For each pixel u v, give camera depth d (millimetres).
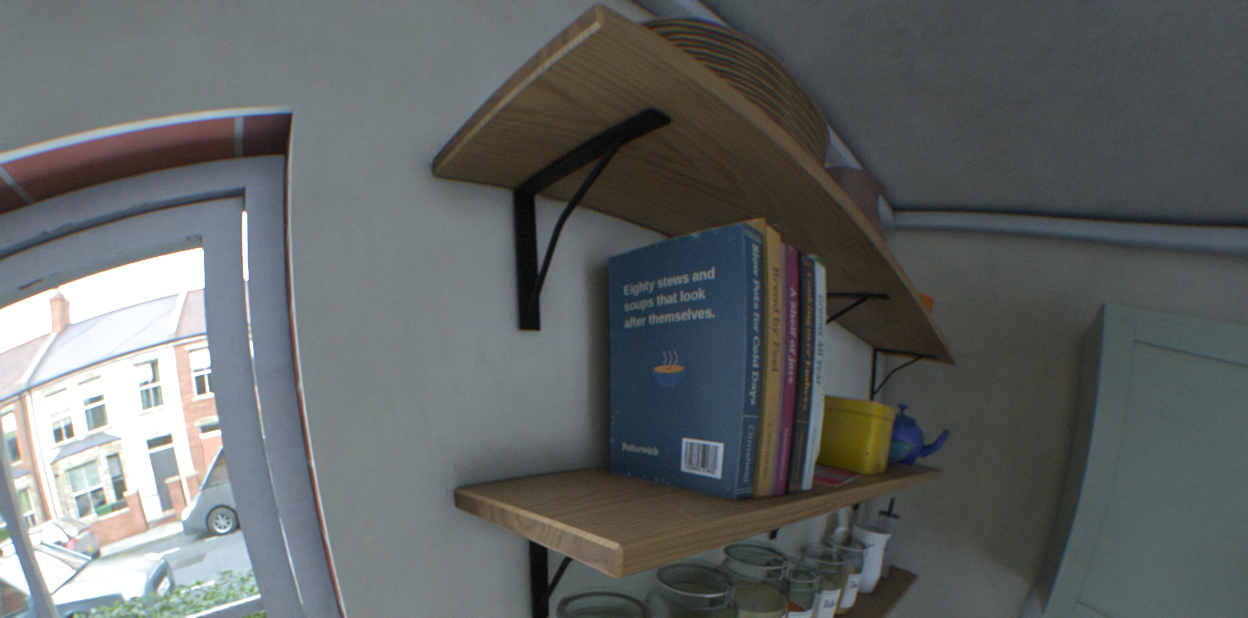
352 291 295
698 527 276
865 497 465
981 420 751
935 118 251
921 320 502
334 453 349
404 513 408
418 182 271
